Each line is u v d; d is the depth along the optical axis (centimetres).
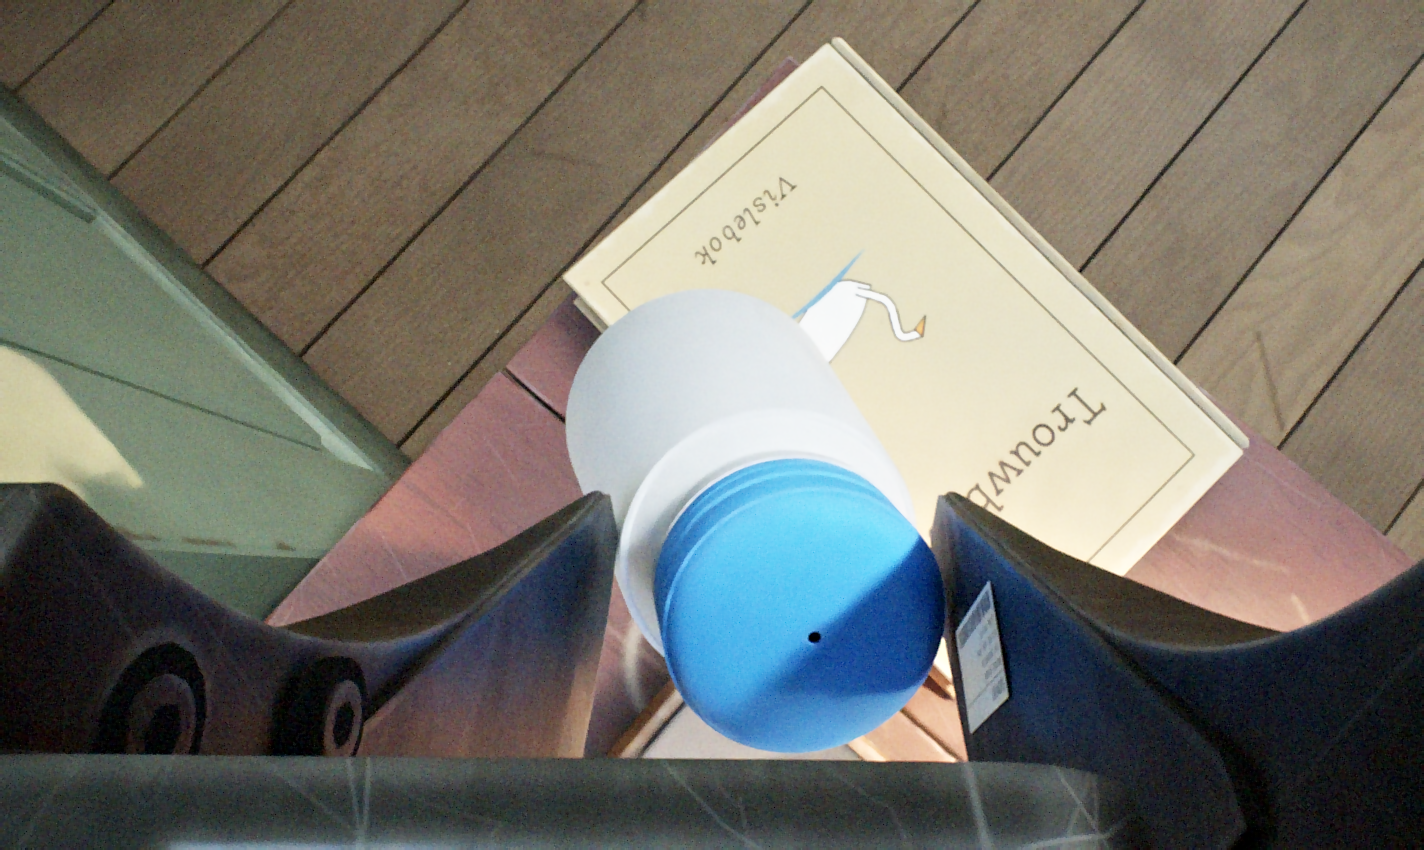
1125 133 122.4
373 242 116.9
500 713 10.0
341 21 120.6
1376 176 122.9
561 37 121.4
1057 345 35.9
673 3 122.6
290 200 117.2
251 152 117.8
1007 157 122.3
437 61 120.3
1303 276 120.7
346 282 116.1
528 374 38.6
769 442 15.5
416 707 7.8
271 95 118.9
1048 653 9.8
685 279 35.7
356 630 8.3
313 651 6.4
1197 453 35.6
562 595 12.2
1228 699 6.4
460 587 10.0
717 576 13.3
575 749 13.4
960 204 36.5
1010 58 123.2
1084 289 36.4
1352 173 122.8
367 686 7.2
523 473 38.0
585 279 35.6
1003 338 35.9
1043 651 9.9
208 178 117.2
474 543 37.6
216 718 5.4
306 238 116.7
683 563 13.5
